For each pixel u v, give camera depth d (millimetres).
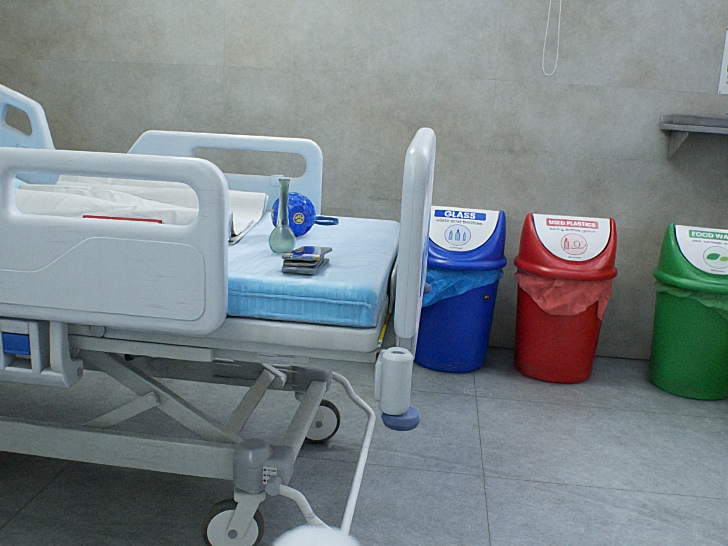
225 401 2447
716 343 2606
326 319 1314
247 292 1323
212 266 1238
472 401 2566
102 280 1268
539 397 2635
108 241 1249
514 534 1751
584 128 2918
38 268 1281
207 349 1379
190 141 2180
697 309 2598
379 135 3029
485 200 3038
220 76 3054
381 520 1784
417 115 2990
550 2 2800
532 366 2810
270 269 1387
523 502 1902
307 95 3027
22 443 1634
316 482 1951
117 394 2449
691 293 2595
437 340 2810
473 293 2743
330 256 1533
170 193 1989
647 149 2906
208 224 1221
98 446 1609
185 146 2185
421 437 2259
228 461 1576
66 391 2446
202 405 2404
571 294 2658
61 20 3082
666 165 2911
